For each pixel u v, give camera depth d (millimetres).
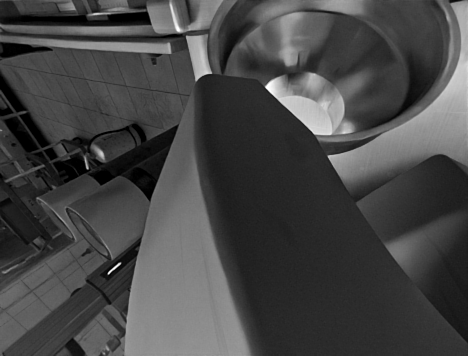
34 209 4190
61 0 610
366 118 197
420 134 225
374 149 253
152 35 397
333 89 233
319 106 262
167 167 76
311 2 212
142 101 2064
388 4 191
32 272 2802
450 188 86
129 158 1342
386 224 100
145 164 1051
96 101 2531
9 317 2781
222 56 190
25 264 4421
